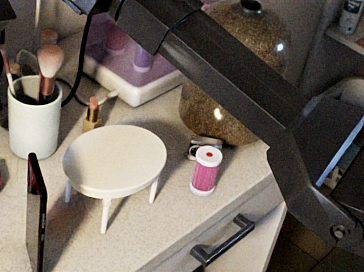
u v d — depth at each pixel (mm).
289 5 1811
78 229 886
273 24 988
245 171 1023
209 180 953
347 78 2302
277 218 1296
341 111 469
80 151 878
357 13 1968
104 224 876
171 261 952
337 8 2003
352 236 423
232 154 1048
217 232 1025
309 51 2069
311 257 2012
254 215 1109
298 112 458
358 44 1974
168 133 1062
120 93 1089
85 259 853
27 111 911
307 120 448
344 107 474
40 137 943
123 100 1093
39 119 922
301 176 422
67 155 868
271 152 449
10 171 947
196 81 462
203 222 937
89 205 922
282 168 439
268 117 446
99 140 900
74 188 852
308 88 2163
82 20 1234
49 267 835
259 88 456
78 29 1239
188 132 1071
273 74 472
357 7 1954
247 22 974
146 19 455
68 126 1037
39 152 960
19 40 1143
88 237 880
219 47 465
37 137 941
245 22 973
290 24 1875
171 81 1120
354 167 447
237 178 1009
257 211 1109
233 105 456
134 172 864
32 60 1150
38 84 951
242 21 974
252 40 962
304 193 421
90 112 1005
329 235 426
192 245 979
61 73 1135
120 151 890
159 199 951
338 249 2053
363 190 429
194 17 473
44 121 928
